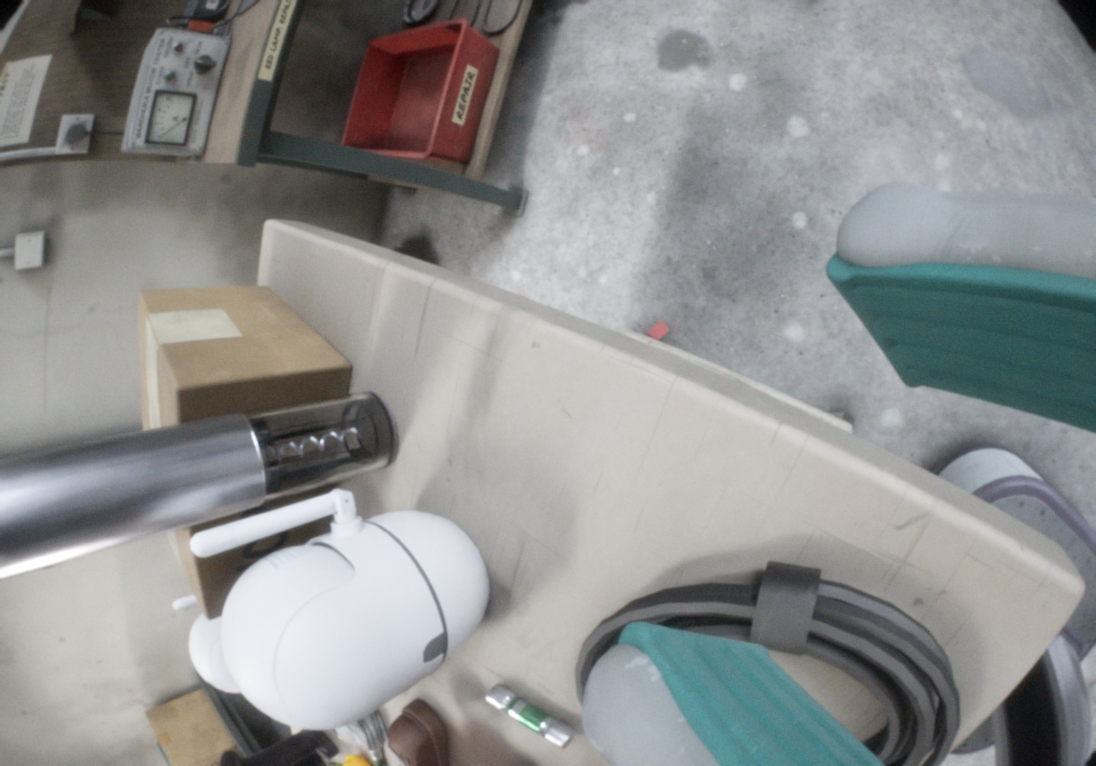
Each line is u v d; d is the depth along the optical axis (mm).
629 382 169
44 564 109
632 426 171
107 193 715
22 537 97
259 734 1819
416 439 247
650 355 177
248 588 152
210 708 1321
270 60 480
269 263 335
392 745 275
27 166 498
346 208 1285
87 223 702
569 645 206
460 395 221
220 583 261
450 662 267
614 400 174
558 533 199
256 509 262
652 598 155
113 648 1049
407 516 216
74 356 787
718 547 157
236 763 389
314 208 1200
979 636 100
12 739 518
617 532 181
